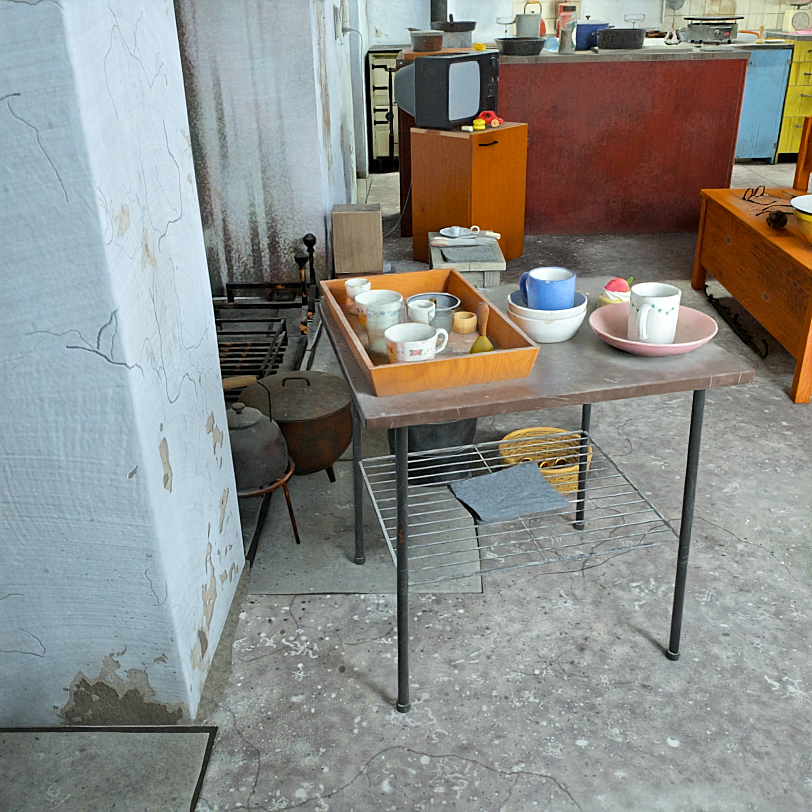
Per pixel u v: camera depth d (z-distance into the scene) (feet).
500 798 4.531
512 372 4.415
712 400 8.796
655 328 4.636
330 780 4.654
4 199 3.678
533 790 4.572
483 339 4.489
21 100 3.498
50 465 4.262
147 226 4.291
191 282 5.052
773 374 9.350
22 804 4.567
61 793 4.630
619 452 7.860
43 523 4.418
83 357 4.000
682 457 7.753
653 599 5.968
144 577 4.564
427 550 6.556
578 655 5.490
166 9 4.632
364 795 4.564
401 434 4.317
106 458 4.241
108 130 3.779
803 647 5.511
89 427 4.164
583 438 6.237
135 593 4.612
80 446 4.212
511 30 20.535
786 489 7.229
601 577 6.202
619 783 4.600
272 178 11.318
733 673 5.320
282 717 5.066
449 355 4.689
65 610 4.670
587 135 14.043
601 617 5.811
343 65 14.364
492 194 12.644
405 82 12.467
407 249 14.144
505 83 13.707
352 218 11.258
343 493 7.319
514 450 7.665
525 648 5.554
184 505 4.886
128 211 4.025
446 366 4.275
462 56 12.053
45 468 4.270
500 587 6.122
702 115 13.879
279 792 4.592
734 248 10.437
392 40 20.668
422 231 13.211
